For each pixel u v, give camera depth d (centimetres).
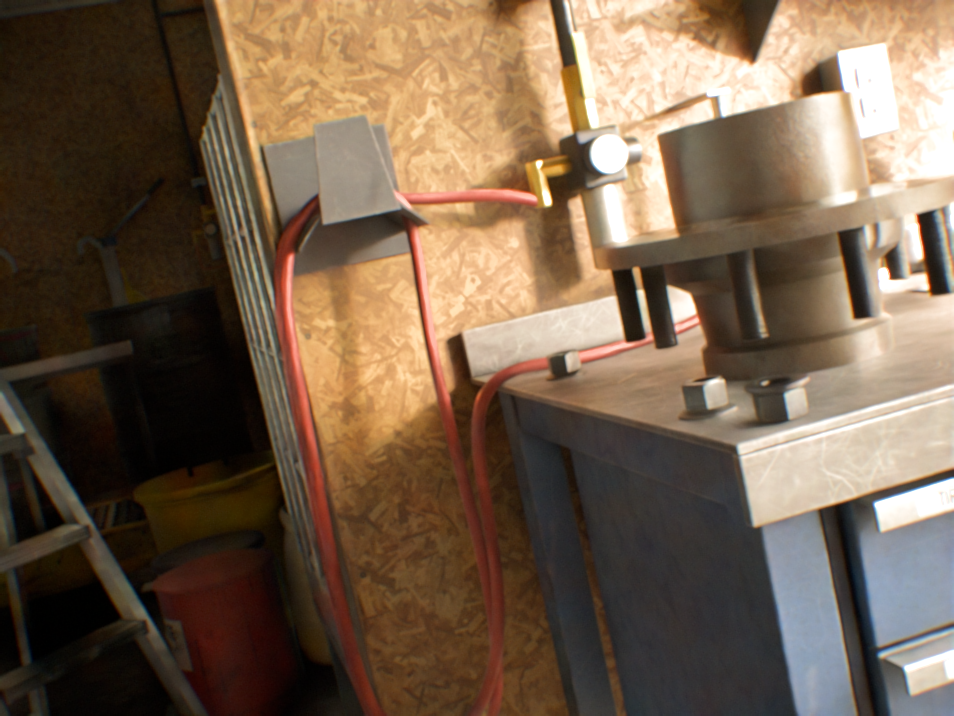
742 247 91.5
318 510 132.8
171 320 483.3
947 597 87.5
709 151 99.1
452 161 144.1
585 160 139.1
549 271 148.3
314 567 247.1
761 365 100.8
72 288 529.4
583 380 122.7
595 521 137.3
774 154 97.1
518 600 149.4
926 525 86.7
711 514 105.2
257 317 222.5
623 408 101.4
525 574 149.5
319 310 140.6
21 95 519.4
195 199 541.9
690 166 101.0
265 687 284.5
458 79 143.8
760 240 91.0
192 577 282.8
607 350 135.6
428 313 136.5
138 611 239.3
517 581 149.3
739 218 96.3
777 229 90.5
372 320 142.4
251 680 282.8
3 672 373.7
